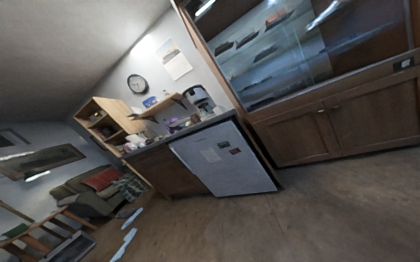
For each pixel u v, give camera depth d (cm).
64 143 151.7
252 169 59.3
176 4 50.6
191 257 50.6
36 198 112.1
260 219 54.2
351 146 60.8
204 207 76.6
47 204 115.4
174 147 63.1
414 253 29.9
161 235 68.9
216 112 58.5
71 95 123.3
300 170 73.3
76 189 125.2
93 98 96.7
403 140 54.4
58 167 135.4
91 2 60.8
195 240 57.3
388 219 37.5
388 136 55.6
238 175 63.5
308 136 64.0
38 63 79.0
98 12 65.9
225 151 57.8
